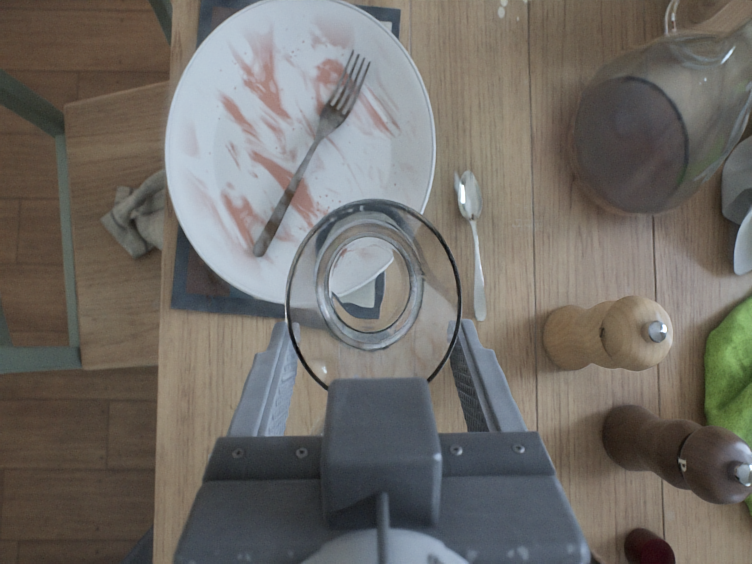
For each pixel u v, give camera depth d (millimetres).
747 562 504
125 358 801
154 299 809
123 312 806
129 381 1250
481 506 143
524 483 151
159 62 1312
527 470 156
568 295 520
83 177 821
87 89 1303
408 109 508
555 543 132
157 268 813
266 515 140
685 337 520
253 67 518
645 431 447
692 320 521
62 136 850
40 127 819
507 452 164
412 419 141
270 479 154
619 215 528
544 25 541
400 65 508
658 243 526
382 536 117
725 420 476
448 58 536
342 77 513
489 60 537
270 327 511
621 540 503
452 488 149
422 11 540
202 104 507
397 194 505
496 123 532
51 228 1274
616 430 487
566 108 535
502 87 535
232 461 160
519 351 515
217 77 509
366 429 137
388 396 150
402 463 129
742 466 350
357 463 128
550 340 497
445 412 509
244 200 509
